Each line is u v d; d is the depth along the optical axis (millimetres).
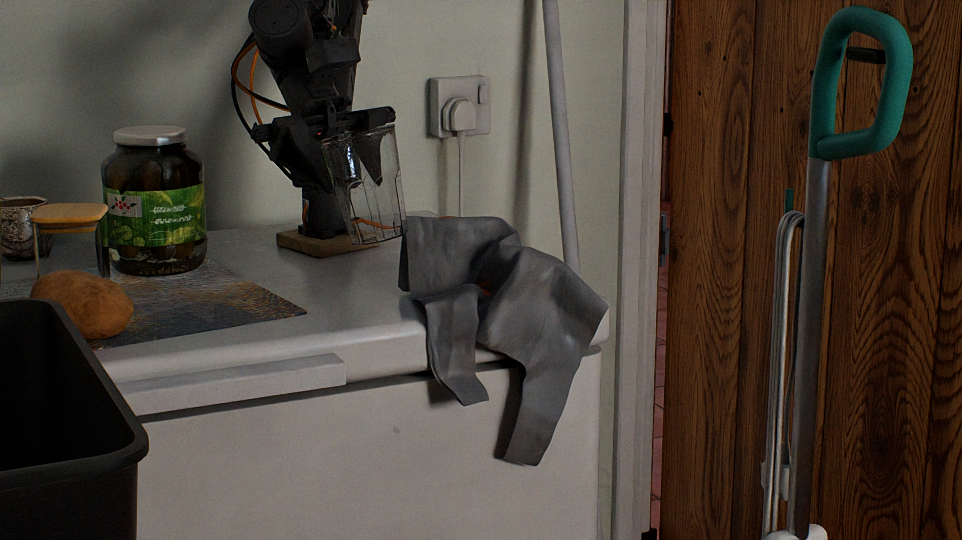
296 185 1780
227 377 1376
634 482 2420
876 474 1950
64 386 1114
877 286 1906
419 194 2139
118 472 855
